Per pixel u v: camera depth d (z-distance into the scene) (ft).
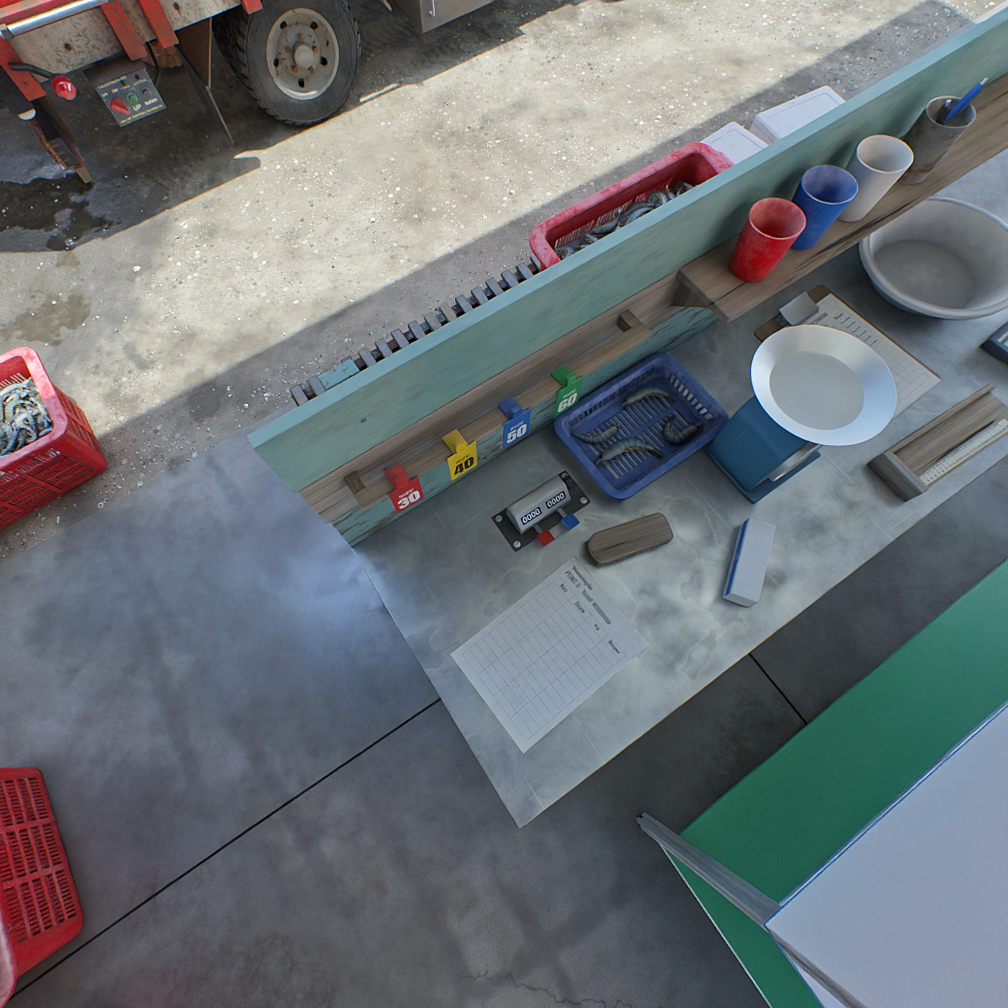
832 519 3.515
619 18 9.776
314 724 5.694
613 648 3.269
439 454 2.803
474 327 2.392
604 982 4.828
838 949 2.196
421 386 2.527
